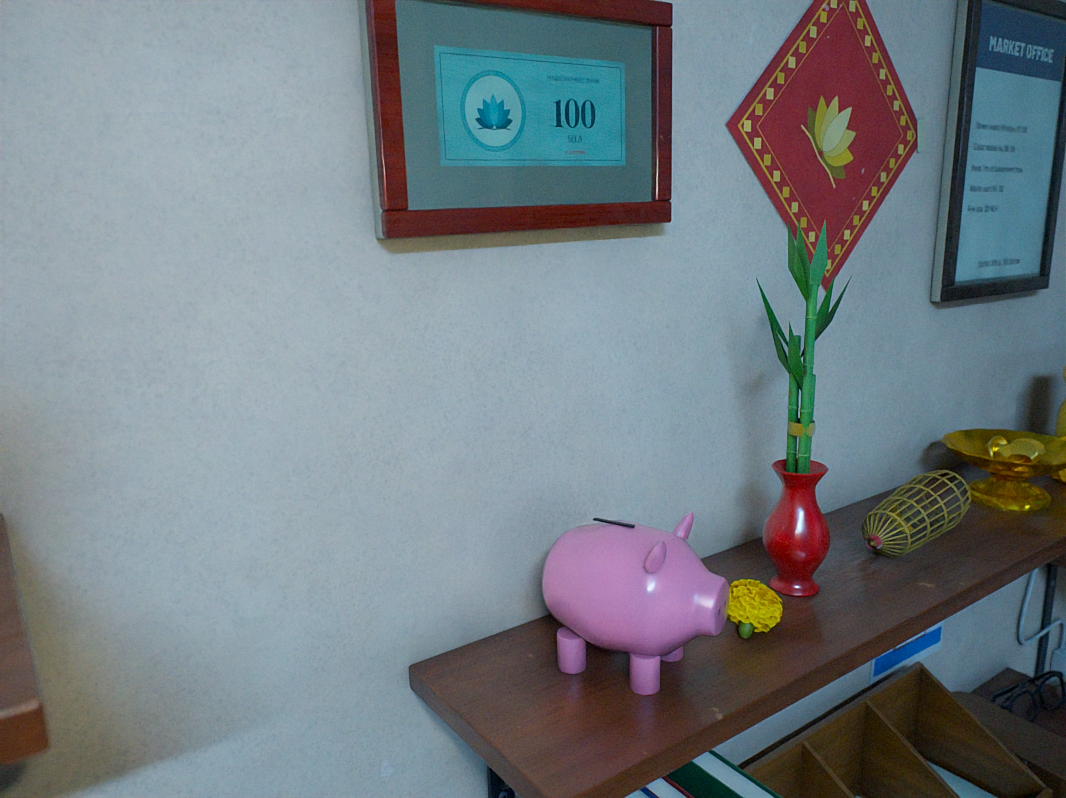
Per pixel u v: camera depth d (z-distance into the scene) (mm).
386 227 475
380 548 528
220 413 455
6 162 379
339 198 473
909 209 808
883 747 850
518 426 575
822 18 685
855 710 848
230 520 468
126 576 441
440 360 530
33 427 404
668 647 506
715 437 698
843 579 665
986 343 943
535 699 511
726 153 648
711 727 483
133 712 455
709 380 682
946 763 913
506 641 581
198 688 474
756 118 659
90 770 447
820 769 784
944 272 840
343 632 523
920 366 869
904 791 837
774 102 668
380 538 527
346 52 461
